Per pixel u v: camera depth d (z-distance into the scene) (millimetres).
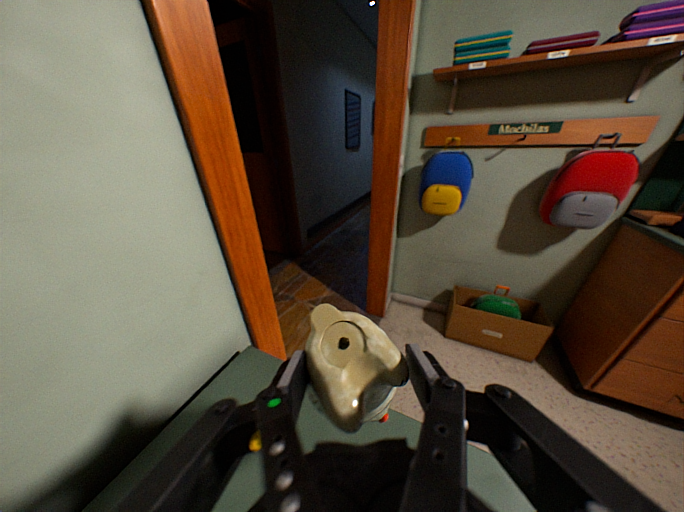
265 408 89
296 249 2638
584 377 1120
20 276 160
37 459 185
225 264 319
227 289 330
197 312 293
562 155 1078
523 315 1461
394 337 1540
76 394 199
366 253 2699
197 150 244
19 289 161
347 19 2667
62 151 167
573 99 984
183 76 218
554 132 1041
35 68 150
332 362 128
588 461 59
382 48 985
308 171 2514
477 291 1520
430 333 1564
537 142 1081
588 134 999
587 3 861
